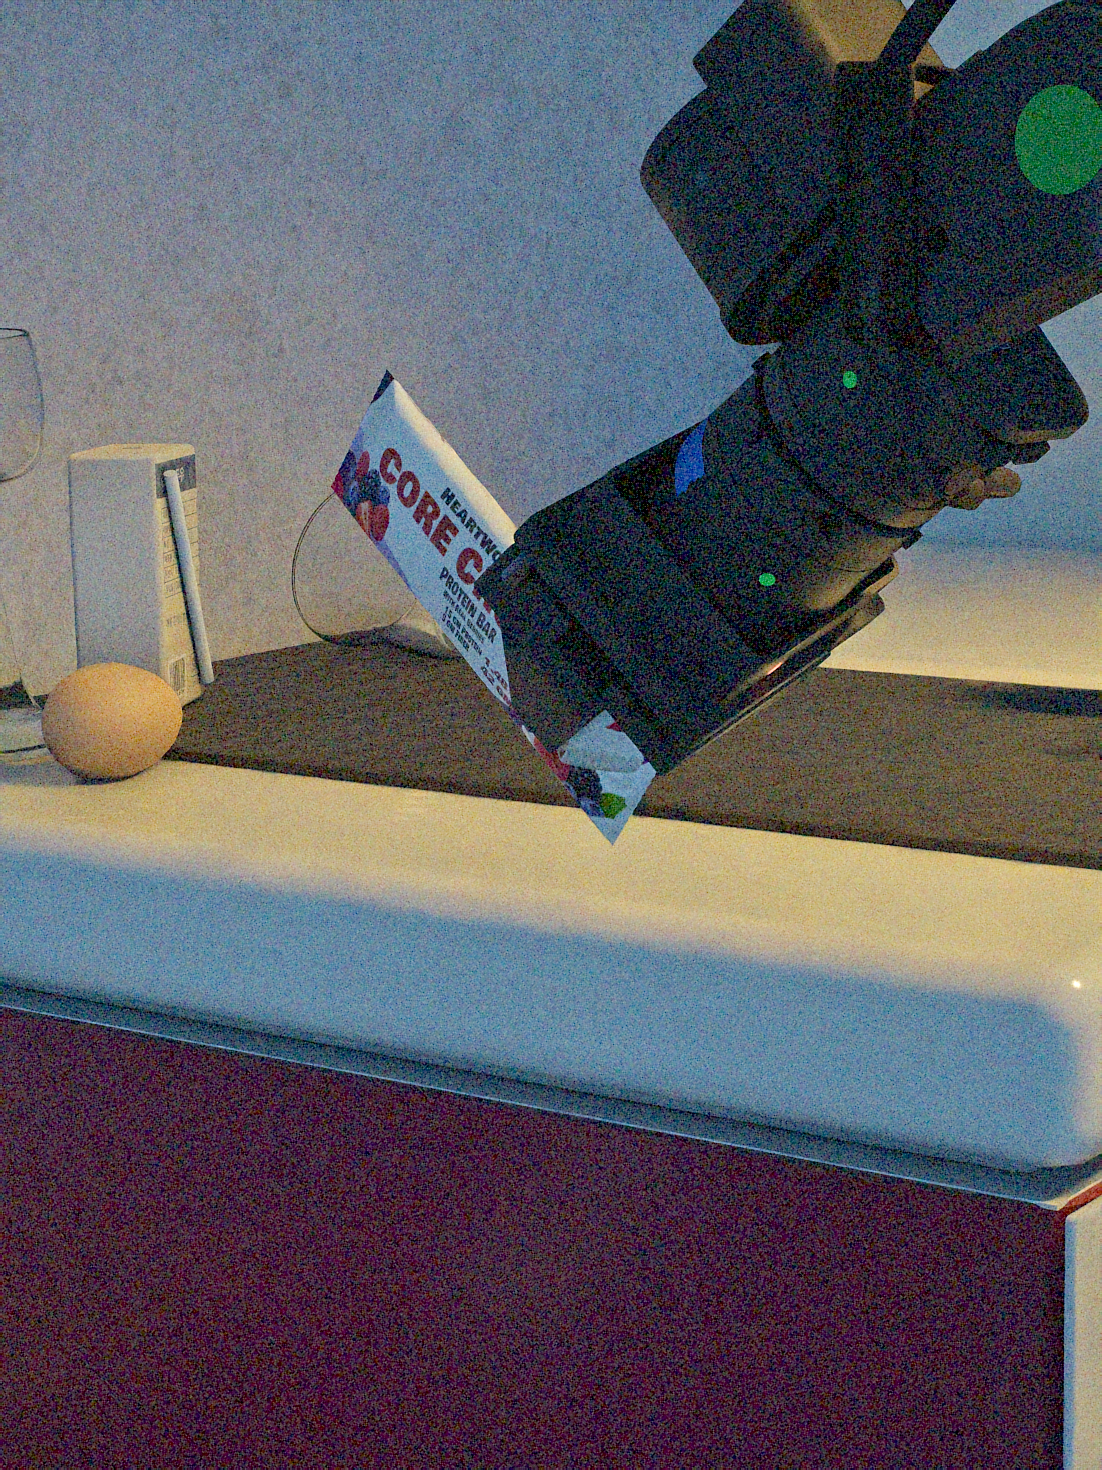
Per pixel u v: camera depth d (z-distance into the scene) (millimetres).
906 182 680
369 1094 954
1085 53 653
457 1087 942
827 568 754
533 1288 927
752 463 745
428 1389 958
